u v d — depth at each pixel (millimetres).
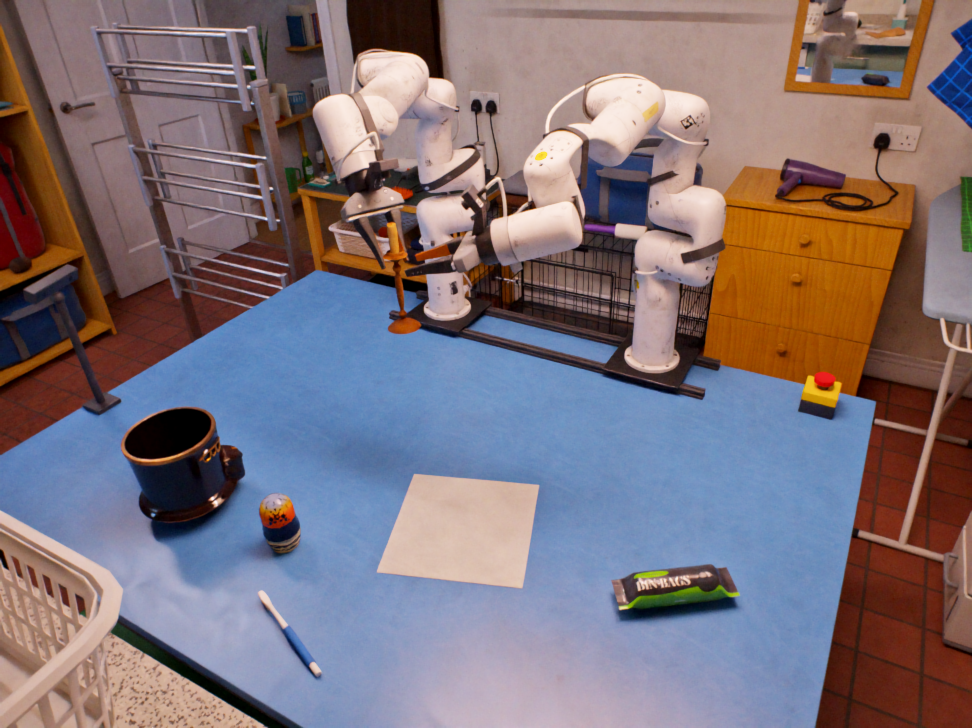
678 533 1230
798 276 2402
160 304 3673
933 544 2114
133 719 798
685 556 1186
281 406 1600
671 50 2629
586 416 1523
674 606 1102
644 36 2650
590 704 972
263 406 1603
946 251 1797
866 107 2418
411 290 3615
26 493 1385
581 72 2833
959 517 2201
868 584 2002
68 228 3135
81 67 3251
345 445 1472
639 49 2682
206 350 1824
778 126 2583
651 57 2676
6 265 3031
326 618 1110
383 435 1496
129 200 3618
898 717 1673
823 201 2341
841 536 1208
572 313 3363
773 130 2598
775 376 2662
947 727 1648
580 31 2754
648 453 1412
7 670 855
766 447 1413
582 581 1151
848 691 1734
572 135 1107
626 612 1097
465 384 1645
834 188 2442
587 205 2664
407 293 2052
